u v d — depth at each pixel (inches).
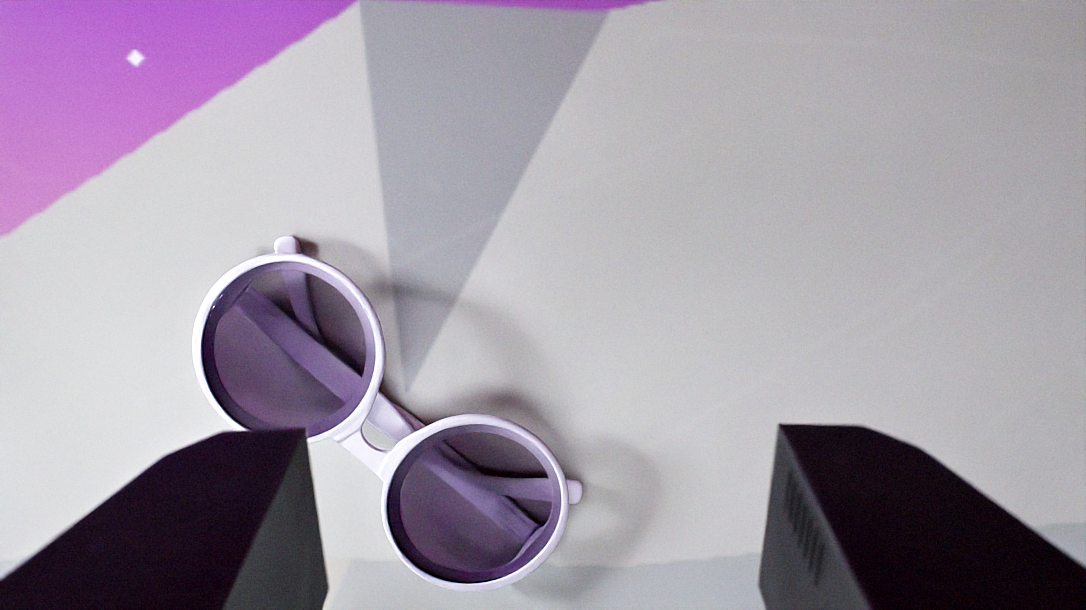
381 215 11.11
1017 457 11.48
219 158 11.03
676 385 11.39
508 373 11.38
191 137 11.00
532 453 11.53
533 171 11.02
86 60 10.88
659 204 11.07
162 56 10.86
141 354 11.38
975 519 3.29
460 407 11.45
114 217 11.14
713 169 11.00
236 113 10.95
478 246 11.16
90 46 10.85
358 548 11.73
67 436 11.54
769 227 11.10
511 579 11.26
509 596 11.80
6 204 11.13
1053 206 11.03
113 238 11.18
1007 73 10.81
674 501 11.60
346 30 10.80
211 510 3.38
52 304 11.30
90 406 11.49
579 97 10.89
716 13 10.74
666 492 11.59
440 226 11.13
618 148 10.98
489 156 11.00
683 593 11.78
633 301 11.24
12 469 11.61
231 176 11.06
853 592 2.99
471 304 11.26
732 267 11.17
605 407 11.43
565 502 11.07
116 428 11.52
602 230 11.12
